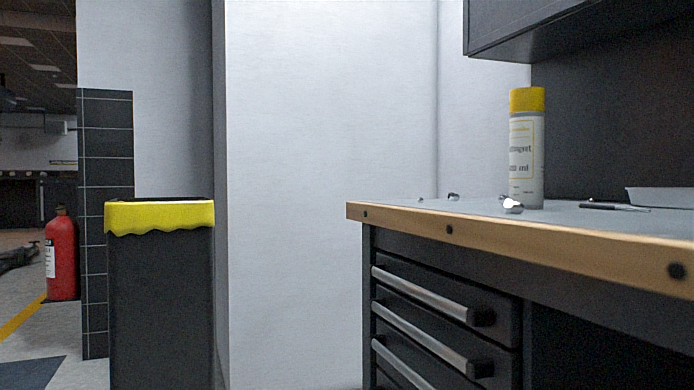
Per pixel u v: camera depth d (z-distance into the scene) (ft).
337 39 6.223
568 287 1.970
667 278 1.404
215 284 8.220
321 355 6.278
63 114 65.150
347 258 6.371
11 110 40.563
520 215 2.398
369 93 6.414
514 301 2.310
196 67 7.999
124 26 7.581
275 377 6.058
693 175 3.334
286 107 6.003
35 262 16.534
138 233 4.292
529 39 3.983
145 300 4.347
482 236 2.269
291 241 6.080
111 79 7.537
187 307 4.496
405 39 6.588
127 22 7.595
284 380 6.103
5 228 28.106
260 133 5.893
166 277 4.414
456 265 2.777
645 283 1.471
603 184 4.048
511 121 2.895
